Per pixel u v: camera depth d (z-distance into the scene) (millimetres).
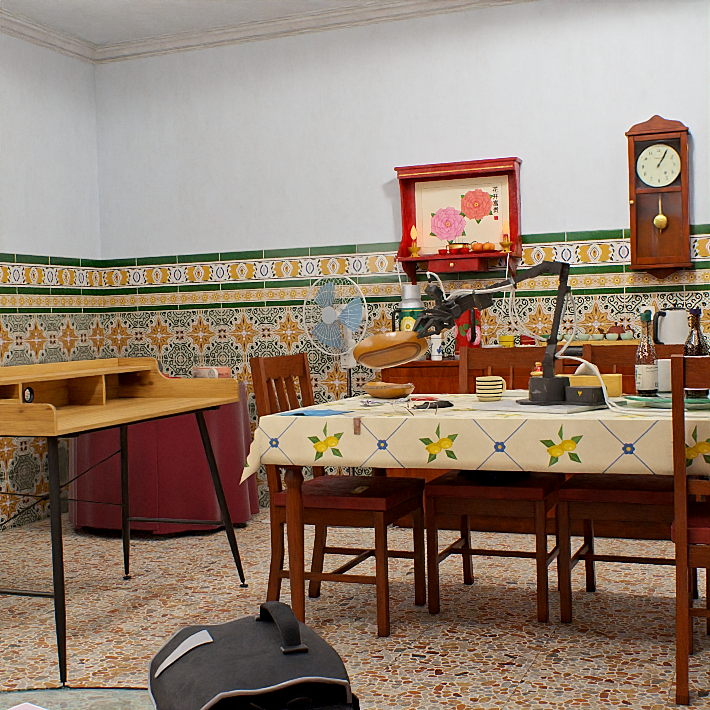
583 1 5093
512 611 3639
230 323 5905
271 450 3225
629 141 4904
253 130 5805
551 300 5212
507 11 5237
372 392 3860
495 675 2992
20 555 4778
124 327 6175
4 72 5447
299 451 3184
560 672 2999
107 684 3011
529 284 5250
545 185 5206
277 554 3534
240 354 5890
